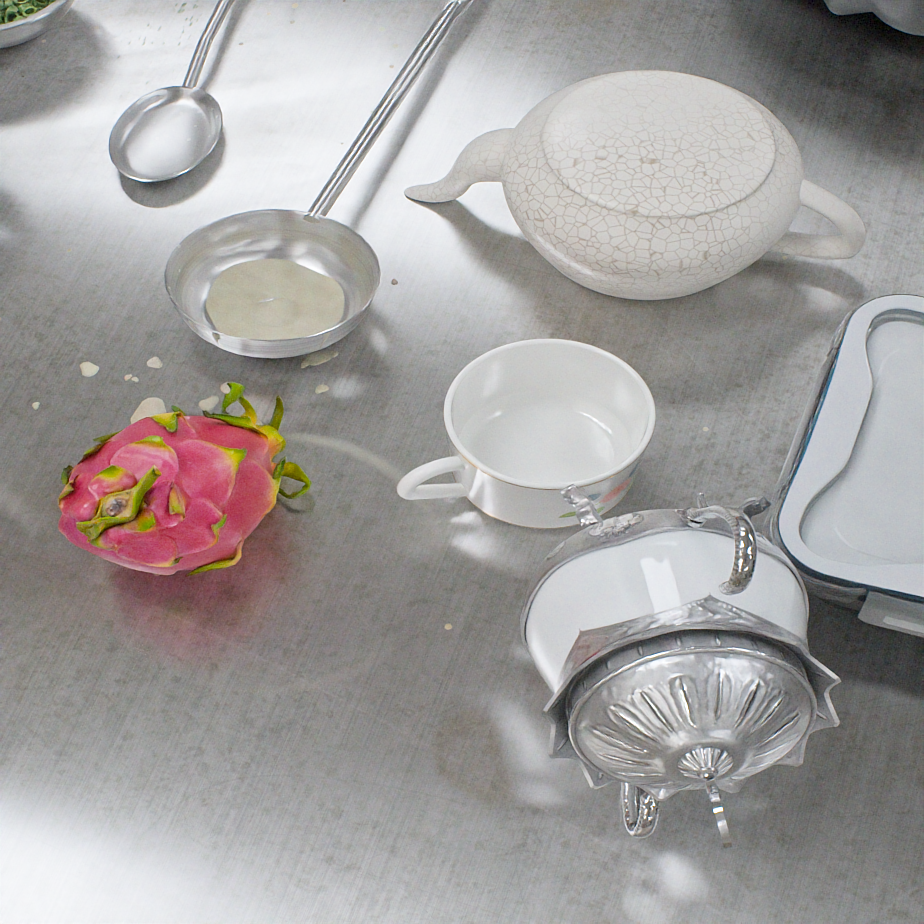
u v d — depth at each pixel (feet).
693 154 2.302
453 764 2.111
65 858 2.045
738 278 2.511
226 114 2.687
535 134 2.354
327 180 2.613
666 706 1.760
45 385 2.413
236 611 2.223
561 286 2.503
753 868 2.037
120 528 1.966
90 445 2.359
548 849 2.052
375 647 2.196
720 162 2.296
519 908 2.012
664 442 2.360
